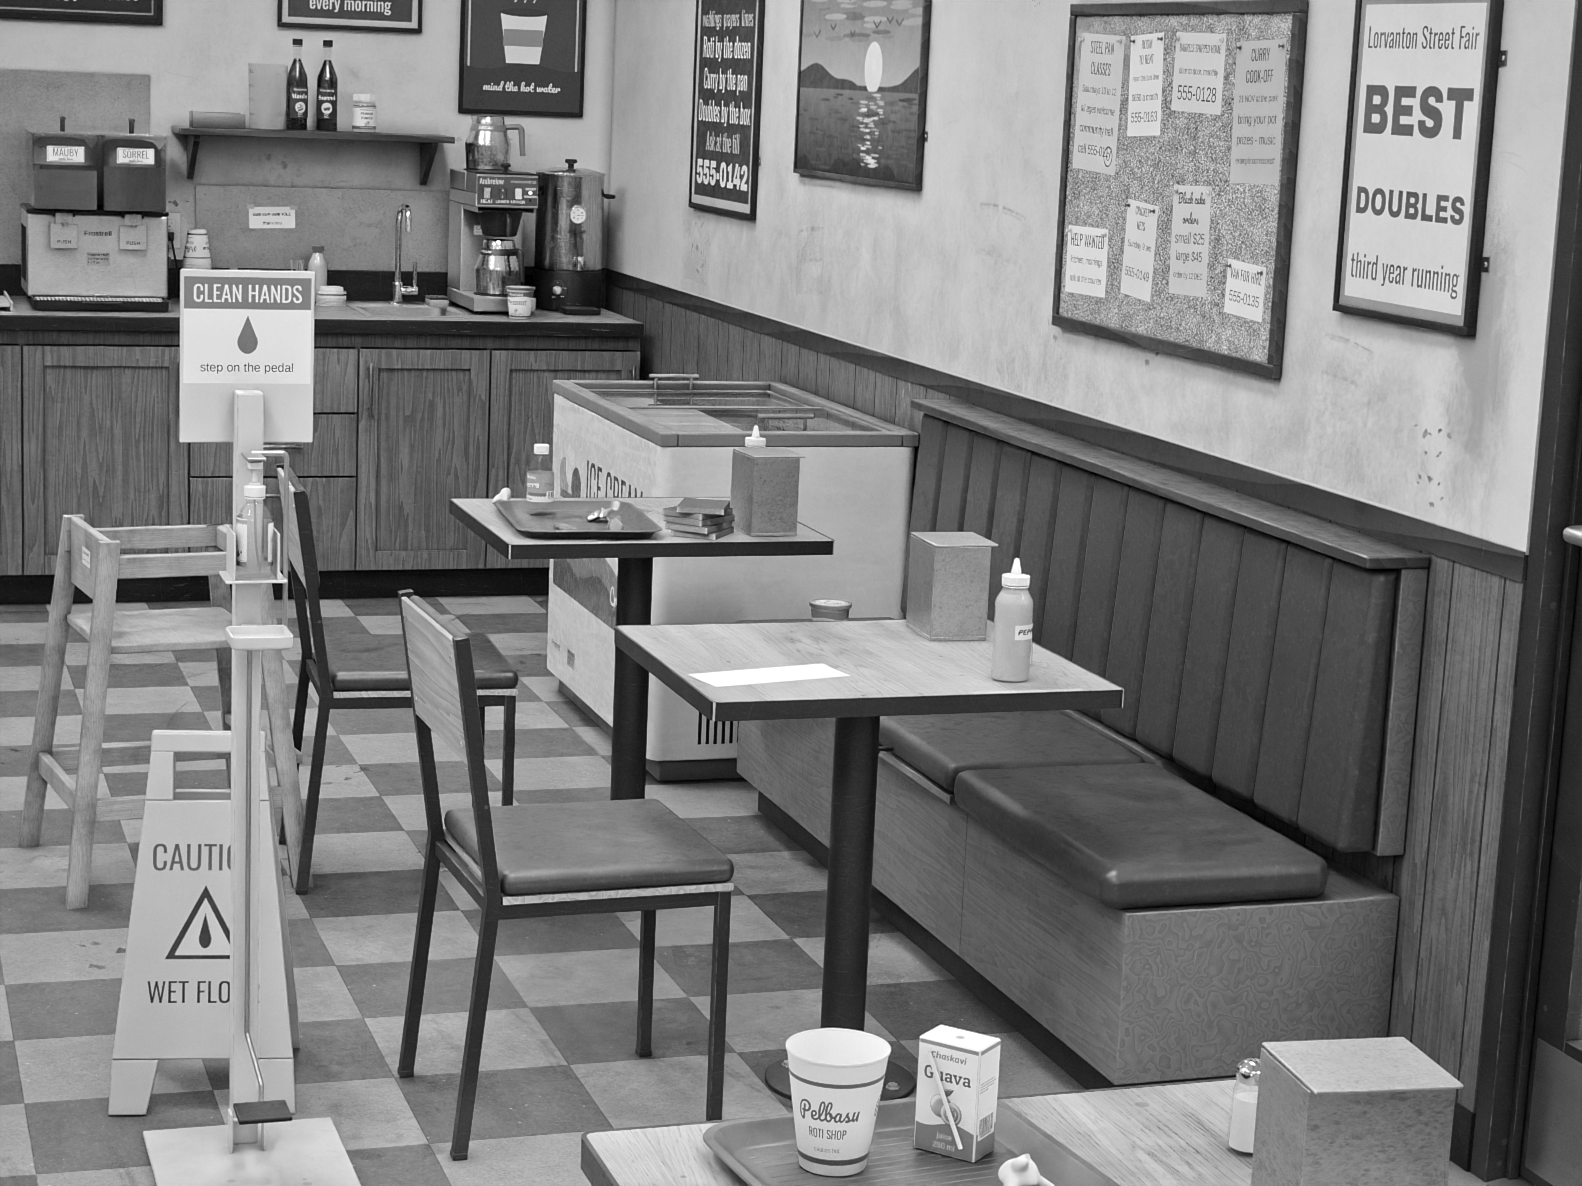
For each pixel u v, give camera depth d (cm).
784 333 774.7
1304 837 500.5
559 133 943.6
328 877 585.1
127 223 863.0
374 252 930.2
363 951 537.7
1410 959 466.8
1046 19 602.5
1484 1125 446.5
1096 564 556.8
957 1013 517.5
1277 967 463.8
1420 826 463.2
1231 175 519.6
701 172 844.0
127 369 846.5
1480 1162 447.7
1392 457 469.8
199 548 862.8
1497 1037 442.6
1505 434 437.3
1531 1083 443.7
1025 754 526.0
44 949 529.7
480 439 885.1
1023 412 617.3
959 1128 248.4
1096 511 558.1
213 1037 451.3
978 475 616.0
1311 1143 224.7
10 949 528.8
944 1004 522.3
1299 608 479.6
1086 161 580.5
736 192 811.0
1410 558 456.9
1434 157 453.1
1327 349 490.0
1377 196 470.3
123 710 724.1
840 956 471.7
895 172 687.4
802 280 760.1
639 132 914.6
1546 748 434.8
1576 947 432.3
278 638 407.4
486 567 893.7
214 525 596.0
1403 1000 469.1
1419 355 461.1
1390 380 470.0
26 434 839.6
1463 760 450.4
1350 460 483.1
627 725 602.3
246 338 417.6
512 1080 473.0
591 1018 505.7
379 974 524.6
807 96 749.6
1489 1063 444.9
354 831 620.9
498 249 900.0
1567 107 420.3
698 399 766.2
